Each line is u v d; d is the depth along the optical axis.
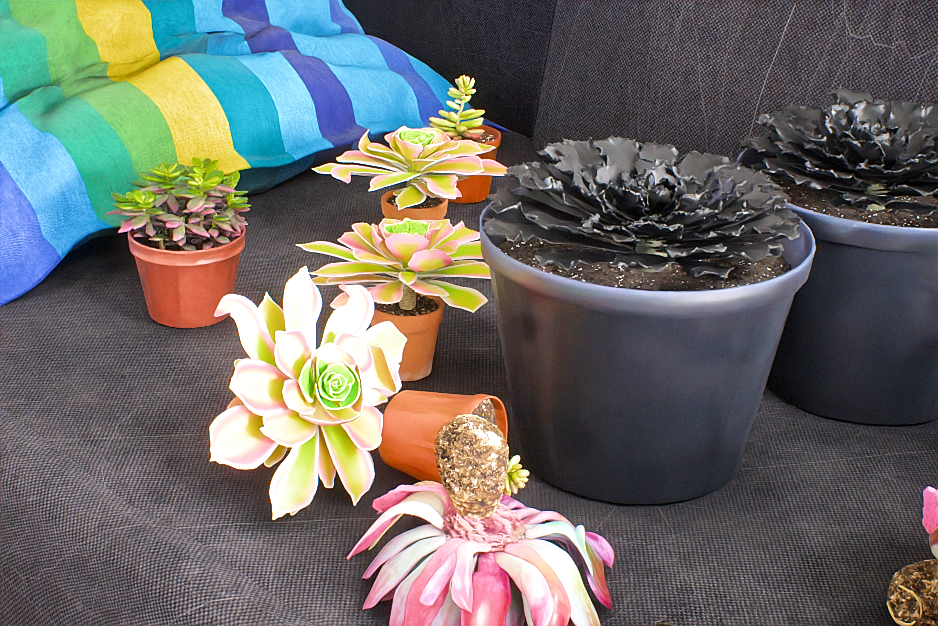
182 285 1.152
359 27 1.620
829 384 1.053
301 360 0.934
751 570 0.900
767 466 1.009
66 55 1.344
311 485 0.923
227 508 0.945
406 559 0.843
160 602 0.870
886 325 1.016
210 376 1.101
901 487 0.986
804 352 1.053
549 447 0.961
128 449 1.009
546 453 0.966
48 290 1.237
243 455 0.909
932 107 1.101
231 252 1.158
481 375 1.116
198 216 1.173
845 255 1.000
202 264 1.144
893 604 0.842
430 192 1.241
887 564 0.909
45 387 1.082
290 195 1.445
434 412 0.938
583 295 0.882
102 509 0.943
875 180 1.055
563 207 1.042
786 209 0.975
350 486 0.941
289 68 1.433
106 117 1.292
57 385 1.085
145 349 1.141
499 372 1.121
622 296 0.874
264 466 0.988
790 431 1.051
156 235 1.144
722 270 0.882
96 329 1.174
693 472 0.951
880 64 1.187
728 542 0.925
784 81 1.242
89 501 0.951
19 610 0.950
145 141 1.296
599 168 0.966
